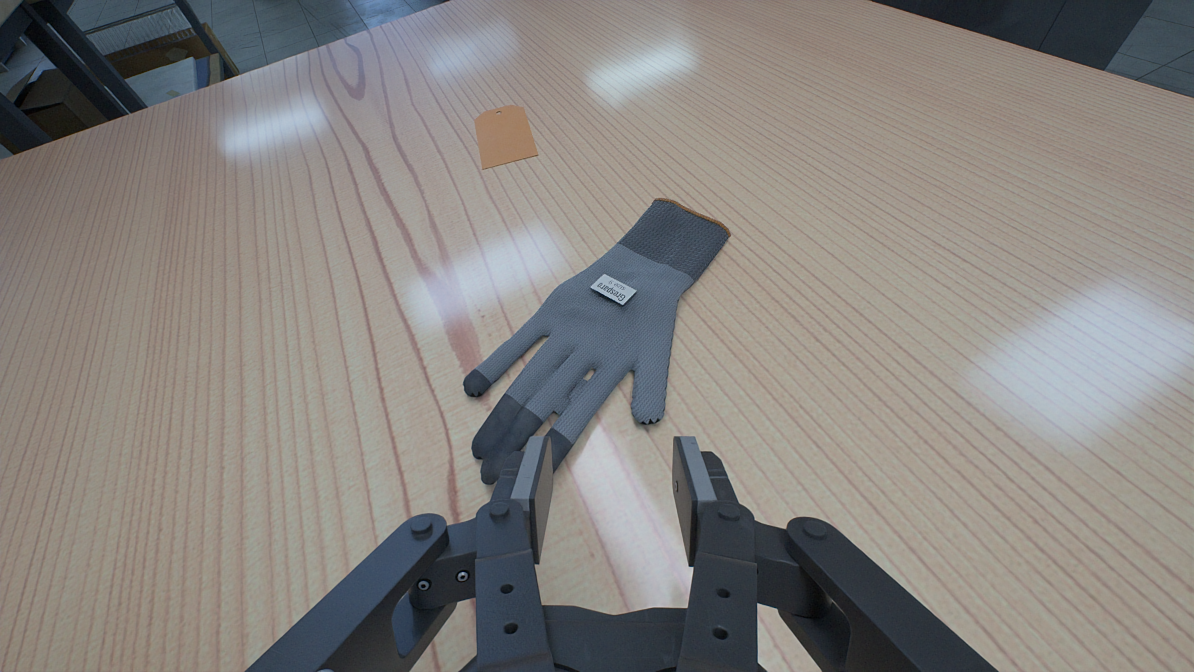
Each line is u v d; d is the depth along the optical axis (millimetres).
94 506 321
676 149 469
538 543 135
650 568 250
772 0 639
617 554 256
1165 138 382
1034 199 364
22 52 3977
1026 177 378
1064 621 213
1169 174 359
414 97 620
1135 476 243
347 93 658
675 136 482
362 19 3242
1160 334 286
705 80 540
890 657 86
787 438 281
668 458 284
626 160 470
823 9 602
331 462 315
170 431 350
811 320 327
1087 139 394
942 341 304
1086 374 278
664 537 258
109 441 353
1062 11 866
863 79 495
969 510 245
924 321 314
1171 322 289
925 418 276
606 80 573
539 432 306
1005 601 220
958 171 394
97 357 410
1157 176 360
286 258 455
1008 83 455
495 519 120
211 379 375
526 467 144
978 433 267
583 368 320
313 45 3078
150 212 542
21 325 452
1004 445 261
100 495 326
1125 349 283
